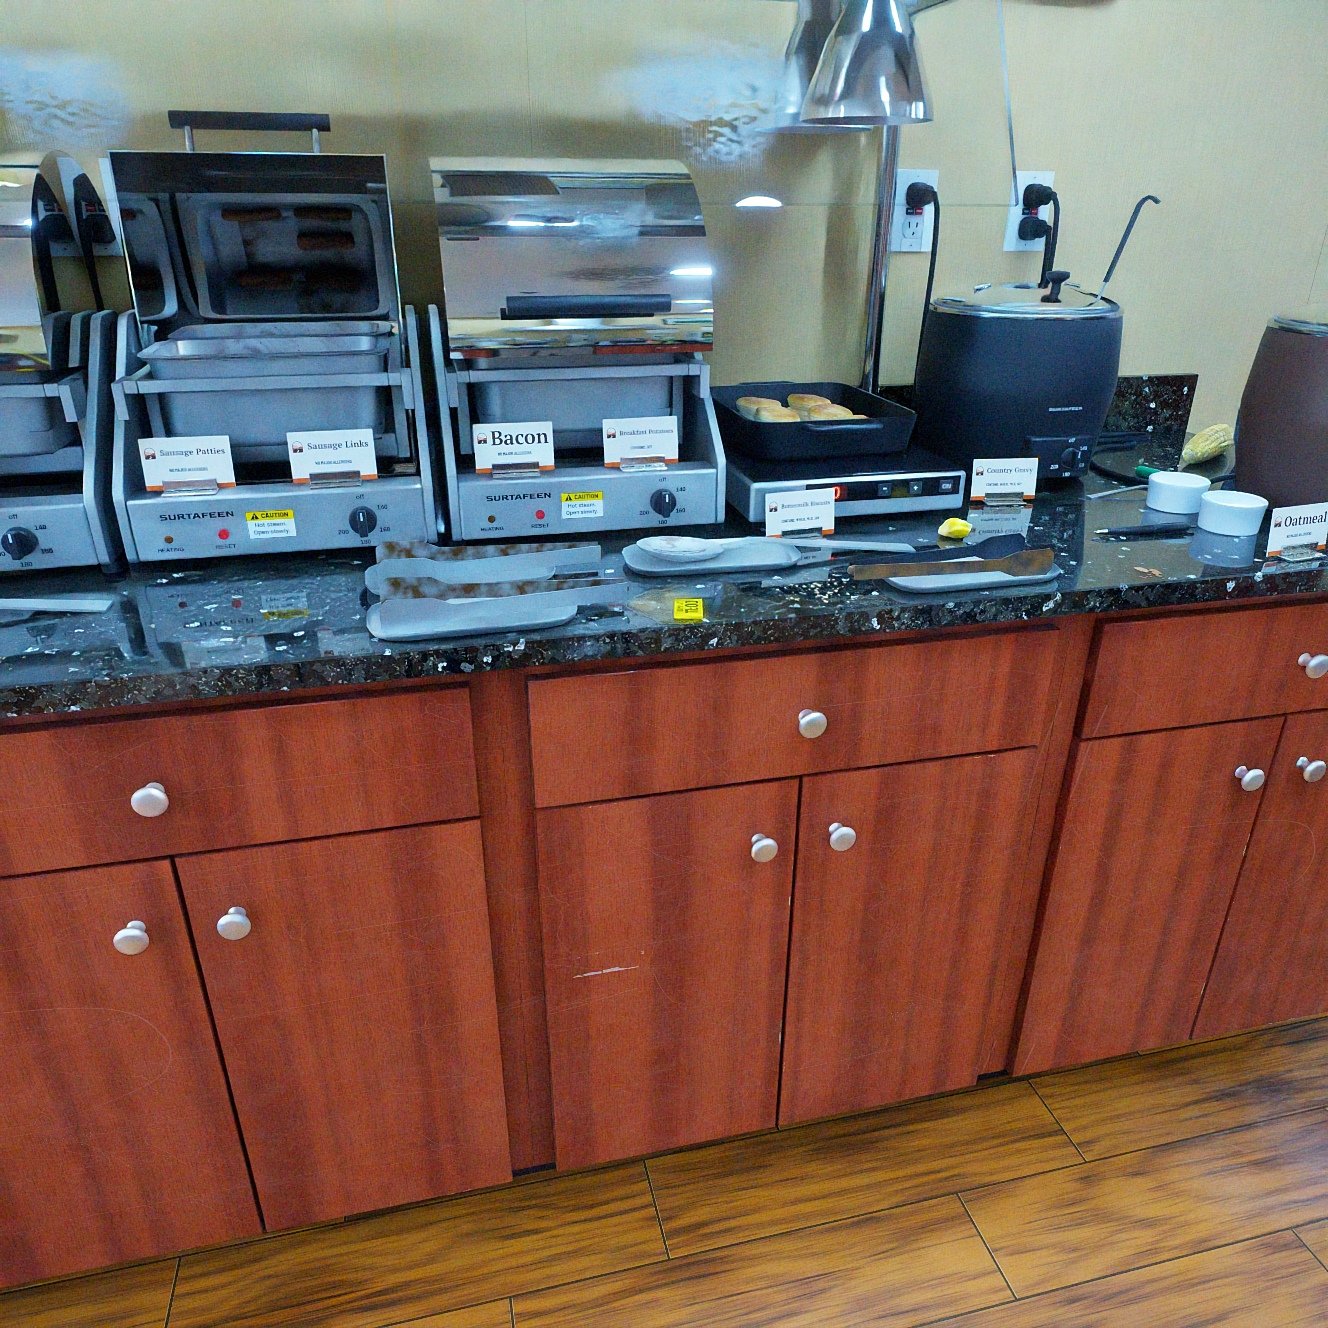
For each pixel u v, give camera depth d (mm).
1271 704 1243
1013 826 1223
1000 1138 1455
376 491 1112
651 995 1195
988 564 1074
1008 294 1376
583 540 1209
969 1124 1476
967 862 1230
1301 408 1214
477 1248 1298
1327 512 1167
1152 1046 1473
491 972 1123
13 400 1048
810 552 1172
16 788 907
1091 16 1495
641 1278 1263
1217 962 1428
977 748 1159
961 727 1140
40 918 965
